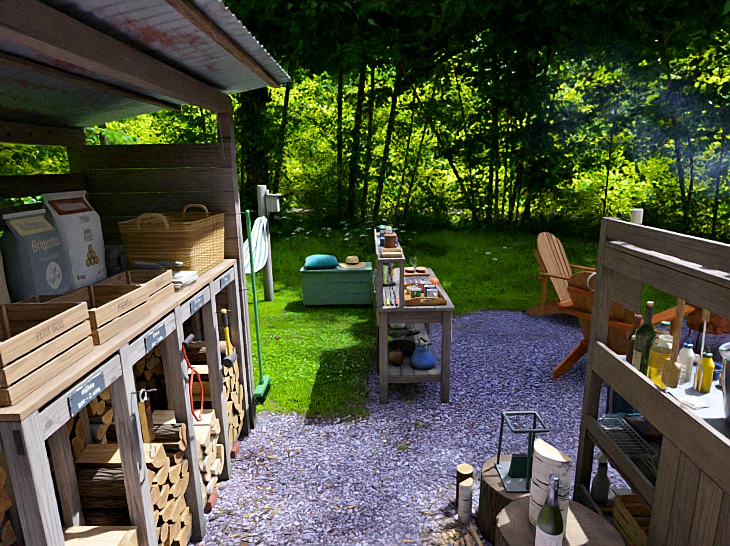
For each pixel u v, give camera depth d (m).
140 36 1.646
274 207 5.912
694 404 1.779
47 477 1.195
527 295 6.316
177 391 2.080
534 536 1.733
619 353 3.735
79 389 1.328
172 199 2.837
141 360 2.656
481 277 7.180
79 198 2.313
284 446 3.048
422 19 11.034
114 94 2.337
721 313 1.375
